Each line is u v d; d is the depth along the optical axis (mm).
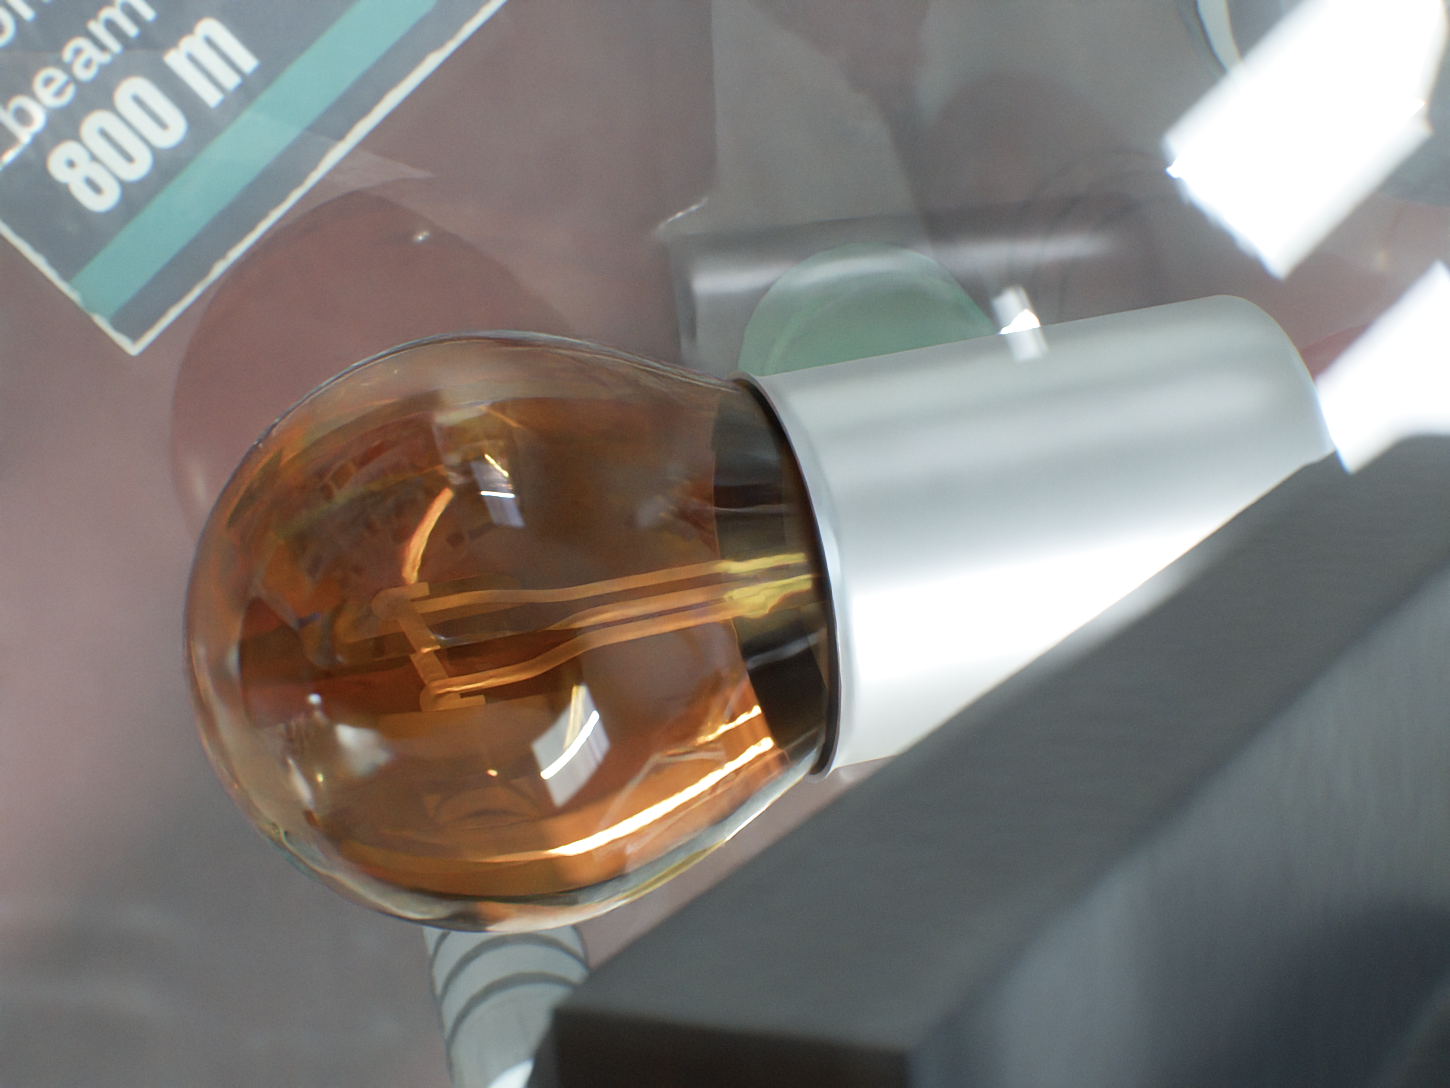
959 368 123
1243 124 658
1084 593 121
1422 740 56
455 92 625
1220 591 56
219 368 637
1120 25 645
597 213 640
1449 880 58
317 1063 697
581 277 644
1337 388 398
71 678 654
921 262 646
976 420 121
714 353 655
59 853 668
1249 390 123
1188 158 658
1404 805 55
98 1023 684
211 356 635
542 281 643
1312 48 592
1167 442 121
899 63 640
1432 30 593
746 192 644
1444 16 592
